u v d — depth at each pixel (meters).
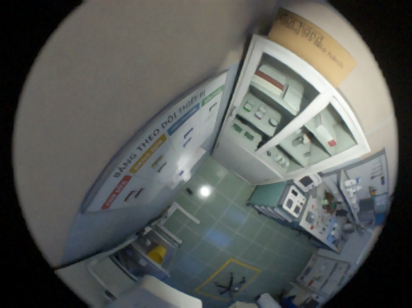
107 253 0.246
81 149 0.141
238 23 0.231
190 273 1.133
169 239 1.268
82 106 0.105
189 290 0.940
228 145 1.248
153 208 0.984
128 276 0.314
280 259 1.209
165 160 0.530
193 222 1.527
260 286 0.940
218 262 1.256
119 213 0.423
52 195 0.072
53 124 0.060
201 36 0.205
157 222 0.994
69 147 0.109
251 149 1.012
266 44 0.287
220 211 1.619
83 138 0.137
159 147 0.409
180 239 1.360
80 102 0.098
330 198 0.844
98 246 0.317
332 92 0.219
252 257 1.286
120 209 0.375
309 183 0.861
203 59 0.291
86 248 0.206
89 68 0.077
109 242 0.442
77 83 0.073
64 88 0.055
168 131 0.395
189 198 1.669
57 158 0.085
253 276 1.090
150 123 0.291
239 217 1.590
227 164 1.720
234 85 0.702
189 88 0.354
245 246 1.383
